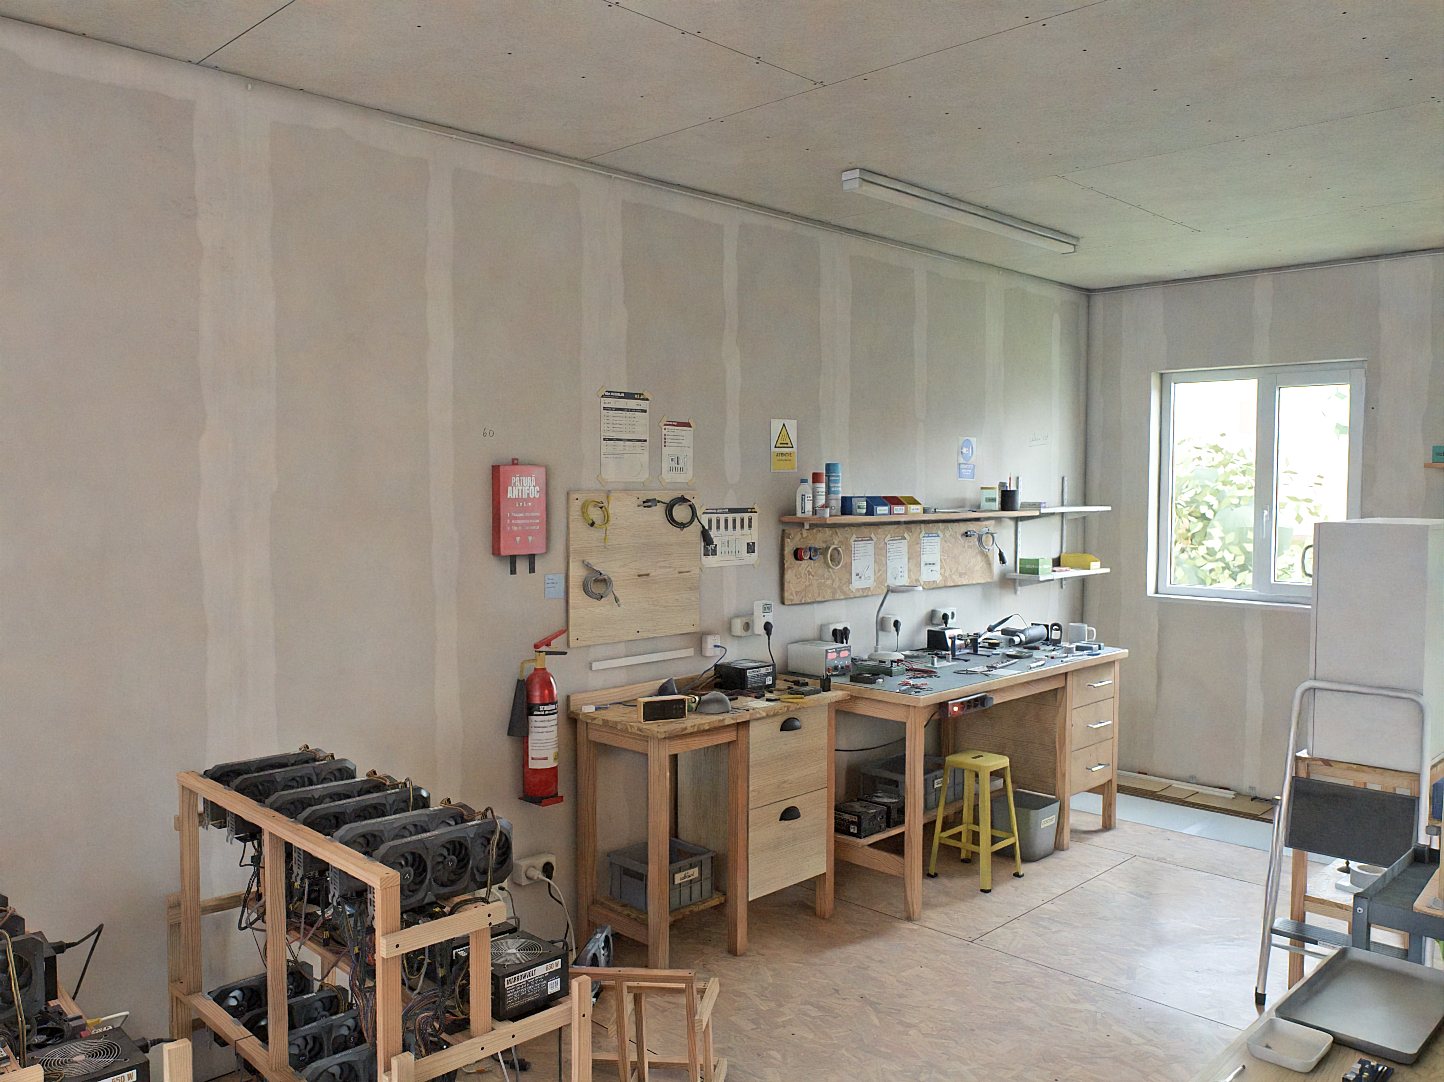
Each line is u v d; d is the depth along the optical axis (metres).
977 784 4.800
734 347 4.180
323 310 3.057
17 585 2.566
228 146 2.862
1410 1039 1.669
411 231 3.234
